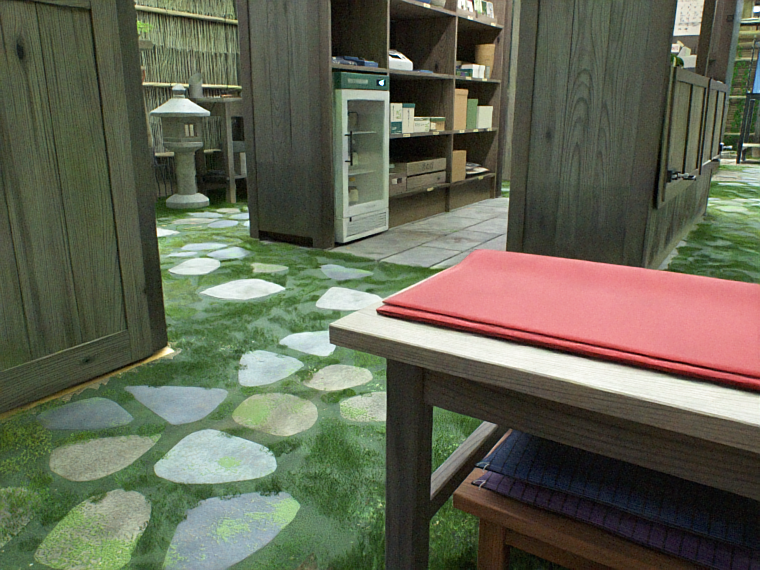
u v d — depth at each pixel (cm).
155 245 176.2
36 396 149.2
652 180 218.7
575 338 73.0
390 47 412.5
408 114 364.5
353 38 340.1
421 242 328.9
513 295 89.6
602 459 84.0
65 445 130.6
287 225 317.6
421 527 87.0
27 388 147.0
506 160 594.8
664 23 204.7
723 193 516.9
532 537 87.3
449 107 406.2
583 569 84.0
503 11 450.2
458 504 88.0
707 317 80.4
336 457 126.4
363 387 158.3
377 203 338.9
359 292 238.3
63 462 124.3
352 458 125.4
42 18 137.6
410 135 364.6
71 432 136.0
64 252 150.2
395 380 80.8
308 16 280.7
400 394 80.9
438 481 94.9
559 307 84.3
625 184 223.5
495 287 93.5
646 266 238.1
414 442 81.6
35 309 146.3
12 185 137.6
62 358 153.3
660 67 208.3
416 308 83.8
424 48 406.3
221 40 521.9
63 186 147.5
